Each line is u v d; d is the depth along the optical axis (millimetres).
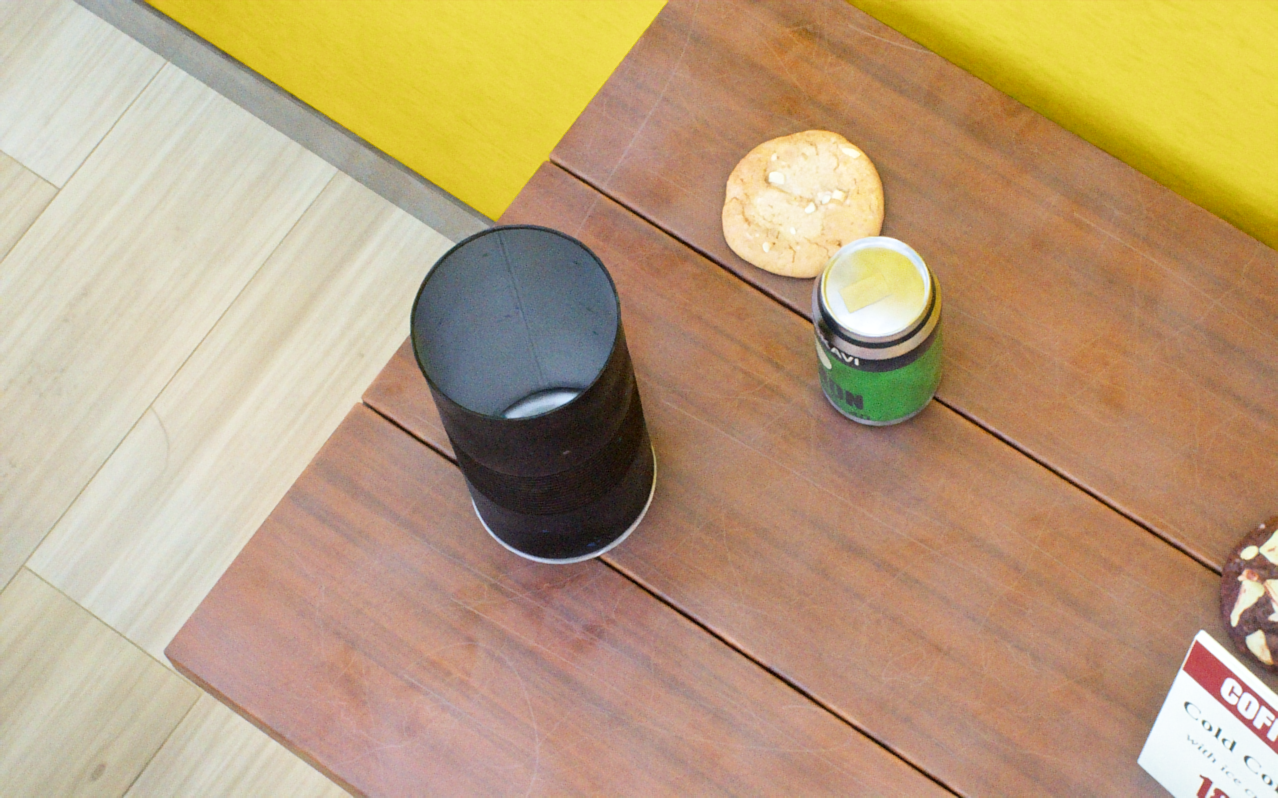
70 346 2724
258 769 2561
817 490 1646
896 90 1732
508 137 2422
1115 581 1612
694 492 1652
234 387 2694
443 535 1656
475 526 1657
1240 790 1510
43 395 2709
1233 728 1479
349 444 1681
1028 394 1656
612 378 1487
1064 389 1655
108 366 2713
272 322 2715
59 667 2611
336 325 2708
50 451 2688
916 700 1598
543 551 1629
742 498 1649
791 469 1652
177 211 2765
